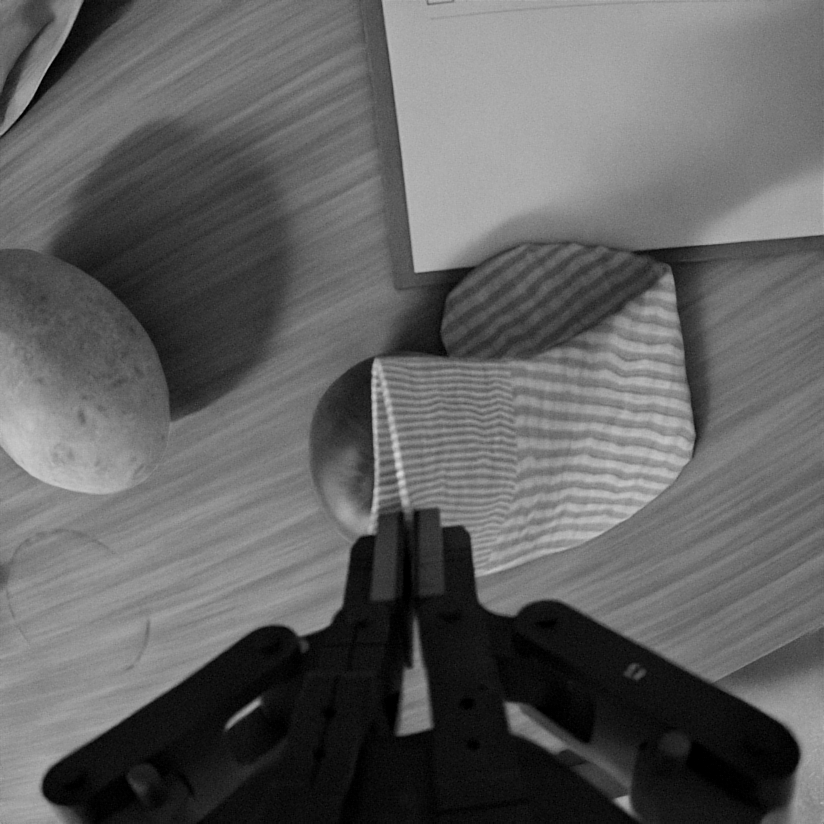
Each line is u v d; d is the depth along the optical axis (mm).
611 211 233
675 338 220
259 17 261
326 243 257
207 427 267
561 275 235
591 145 234
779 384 226
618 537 238
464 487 184
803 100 217
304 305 259
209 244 266
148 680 275
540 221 238
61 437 214
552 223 237
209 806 114
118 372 222
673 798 84
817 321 222
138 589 275
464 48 242
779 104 219
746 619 228
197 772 112
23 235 282
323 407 210
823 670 989
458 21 242
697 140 226
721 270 230
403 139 247
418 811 87
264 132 261
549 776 88
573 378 217
